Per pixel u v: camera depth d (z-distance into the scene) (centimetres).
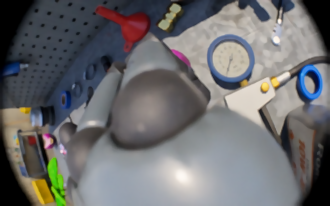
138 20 26.7
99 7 20.7
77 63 41.3
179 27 25.6
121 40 32.0
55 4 19.6
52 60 35.7
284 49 17.4
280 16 15.8
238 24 20.7
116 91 5.4
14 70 24.2
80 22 29.2
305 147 9.4
